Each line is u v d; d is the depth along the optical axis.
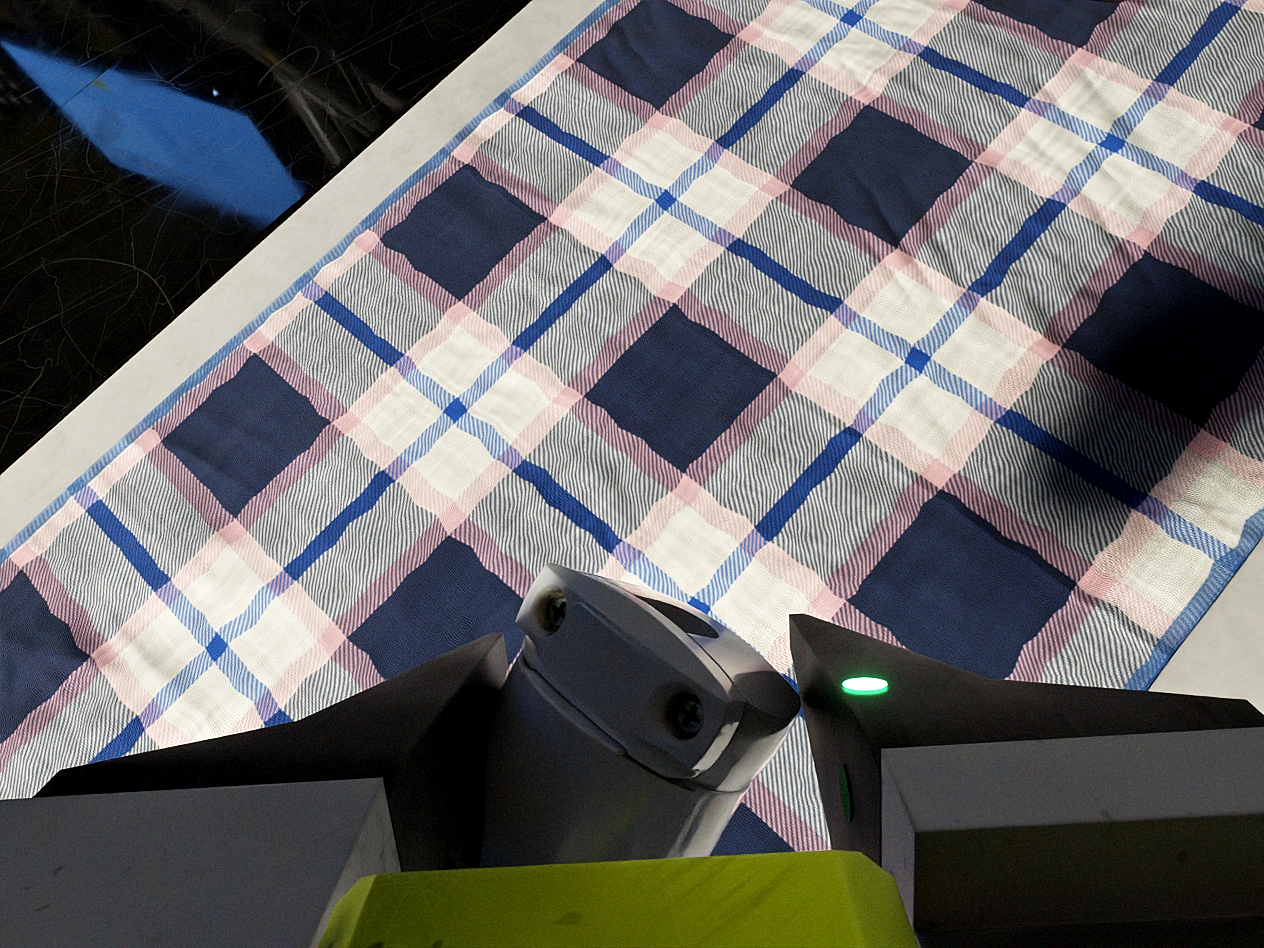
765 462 0.266
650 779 0.120
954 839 0.073
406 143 0.342
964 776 0.079
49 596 0.288
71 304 0.337
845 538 0.254
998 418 0.261
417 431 0.290
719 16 0.340
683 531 0.262
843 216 0.297
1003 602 0.241
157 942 0.069
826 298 0.285
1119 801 0.074
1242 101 0.290
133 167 0.360
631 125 0.326
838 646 0.123
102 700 0.271
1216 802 0.073
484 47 0.355
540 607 0.138
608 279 0.302
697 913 0.051
